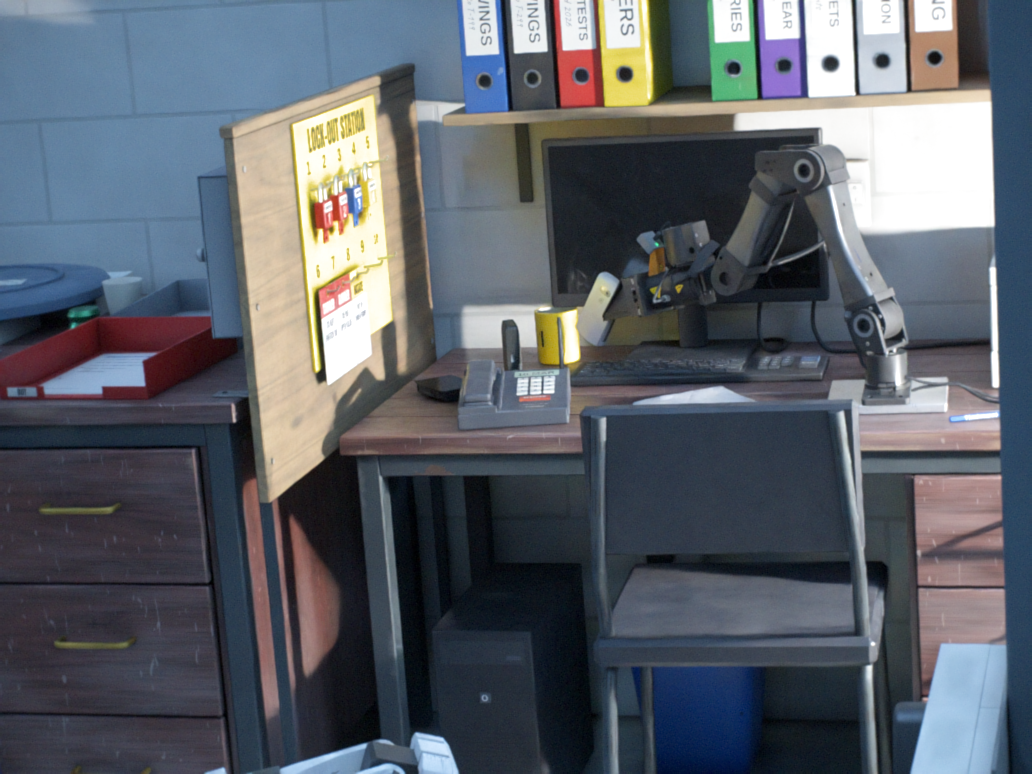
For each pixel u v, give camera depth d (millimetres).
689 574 3869
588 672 4404
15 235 4709
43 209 4681
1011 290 1362
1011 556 1397
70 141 4634
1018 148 1343
